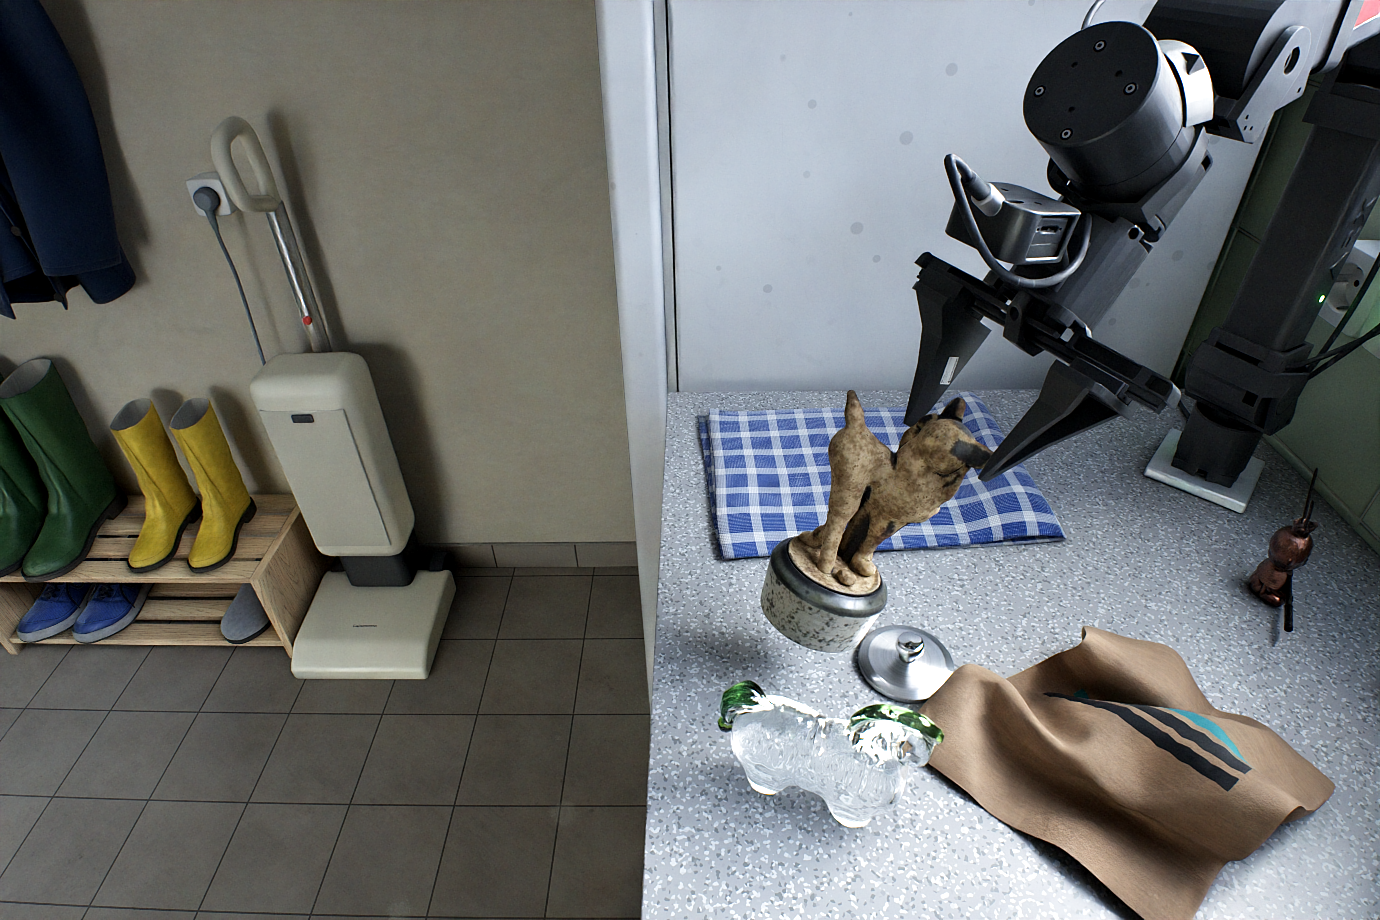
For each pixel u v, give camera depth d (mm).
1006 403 823
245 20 1179
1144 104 324
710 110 697
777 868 434
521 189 1350
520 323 1509
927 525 659
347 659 1622
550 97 1257
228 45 1200
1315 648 551
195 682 1632
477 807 1407
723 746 497
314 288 1460
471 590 1850
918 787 472
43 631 1636
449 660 1681
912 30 657
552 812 1399
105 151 1297
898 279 798
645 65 675
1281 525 661
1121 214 383
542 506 1797
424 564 1902
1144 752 436
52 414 1512
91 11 1164
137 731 1532
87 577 1542
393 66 1225
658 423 908
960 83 683
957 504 679
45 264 1238
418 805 1410
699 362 858
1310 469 709
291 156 1309
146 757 1484
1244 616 578
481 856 1333
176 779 1447
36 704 1581
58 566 1526
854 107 696
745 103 694
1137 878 415
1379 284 579
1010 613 585
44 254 1229
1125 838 438
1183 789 410
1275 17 345
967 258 784
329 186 1342
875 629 575
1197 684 529
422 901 1271
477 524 1830
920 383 464
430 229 1392
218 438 1560
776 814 460
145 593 1759
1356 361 653
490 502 1789
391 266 1436
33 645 1711
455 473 1736
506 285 1460
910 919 410
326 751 1500
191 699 1596
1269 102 368
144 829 1365
